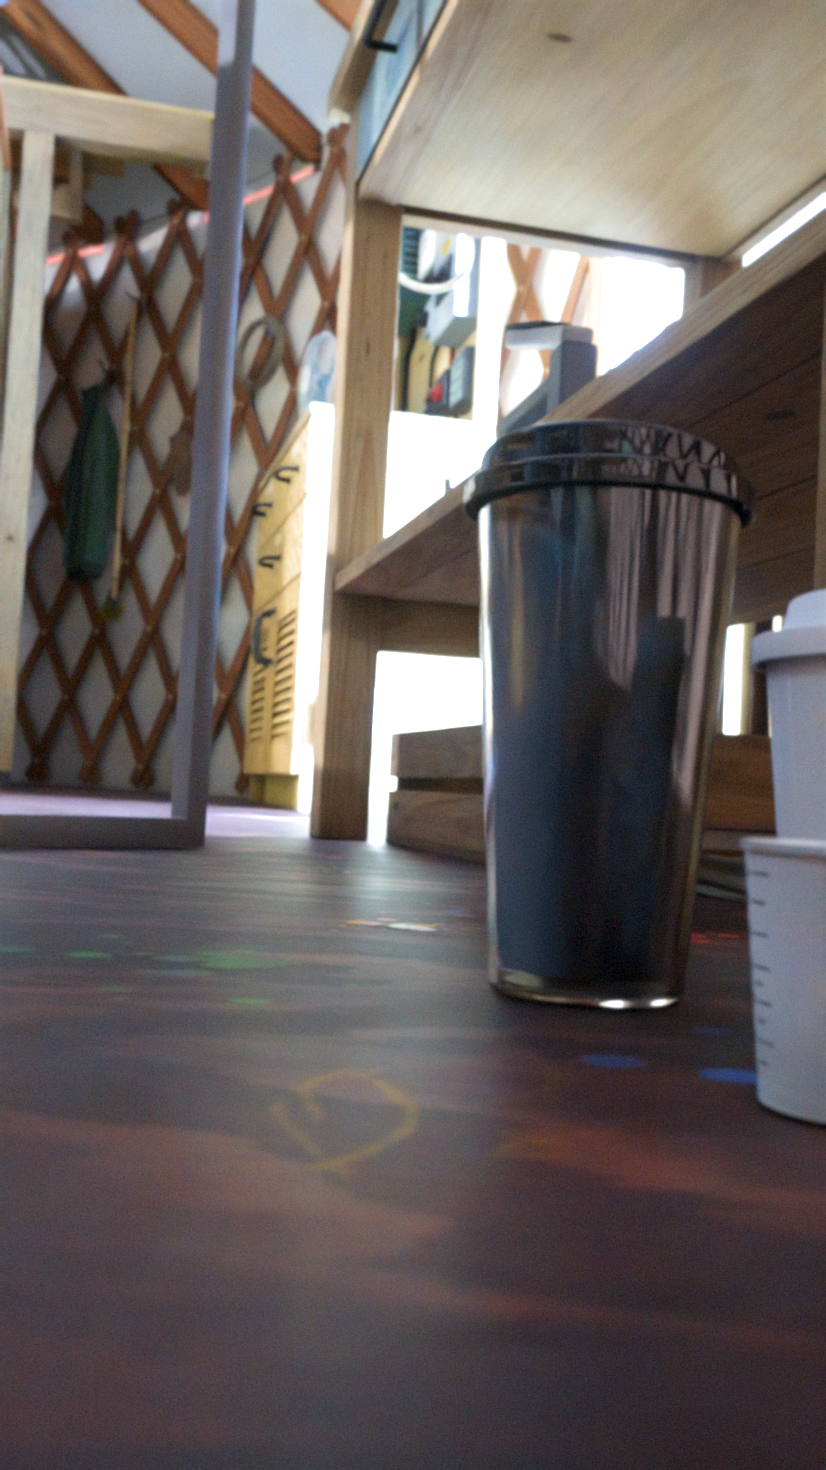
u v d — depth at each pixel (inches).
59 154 181.12
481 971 17.95
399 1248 6.95
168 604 193.18
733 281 22.83
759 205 57.66
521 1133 9.46
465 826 47.06
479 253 119.01
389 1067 11.46
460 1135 9.31
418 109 50.70
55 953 17.42
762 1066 10.62
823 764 12.42
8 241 177.39
